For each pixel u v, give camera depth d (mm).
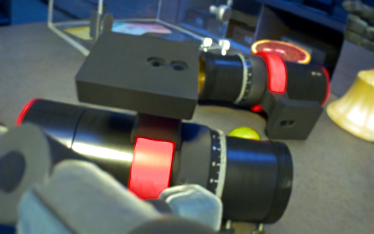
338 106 297
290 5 1713
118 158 119
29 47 334
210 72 238
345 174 209
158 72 99
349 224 160
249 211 127
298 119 227
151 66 101
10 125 193
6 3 1734
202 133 131
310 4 1831
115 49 106
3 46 326
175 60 107
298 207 170
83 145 119
